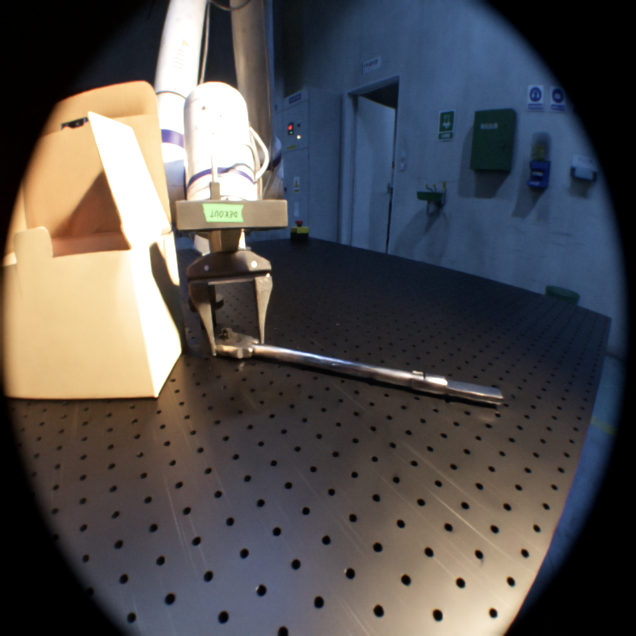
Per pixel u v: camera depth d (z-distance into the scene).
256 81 0.770
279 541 0.183
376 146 4.513
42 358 0.275
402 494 0.214
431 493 0.214
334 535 0.187
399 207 3.579
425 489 0.217
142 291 0.283
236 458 0.249
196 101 0.362
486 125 2.411
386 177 4.861
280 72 5.147
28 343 0.267
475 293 0.677
